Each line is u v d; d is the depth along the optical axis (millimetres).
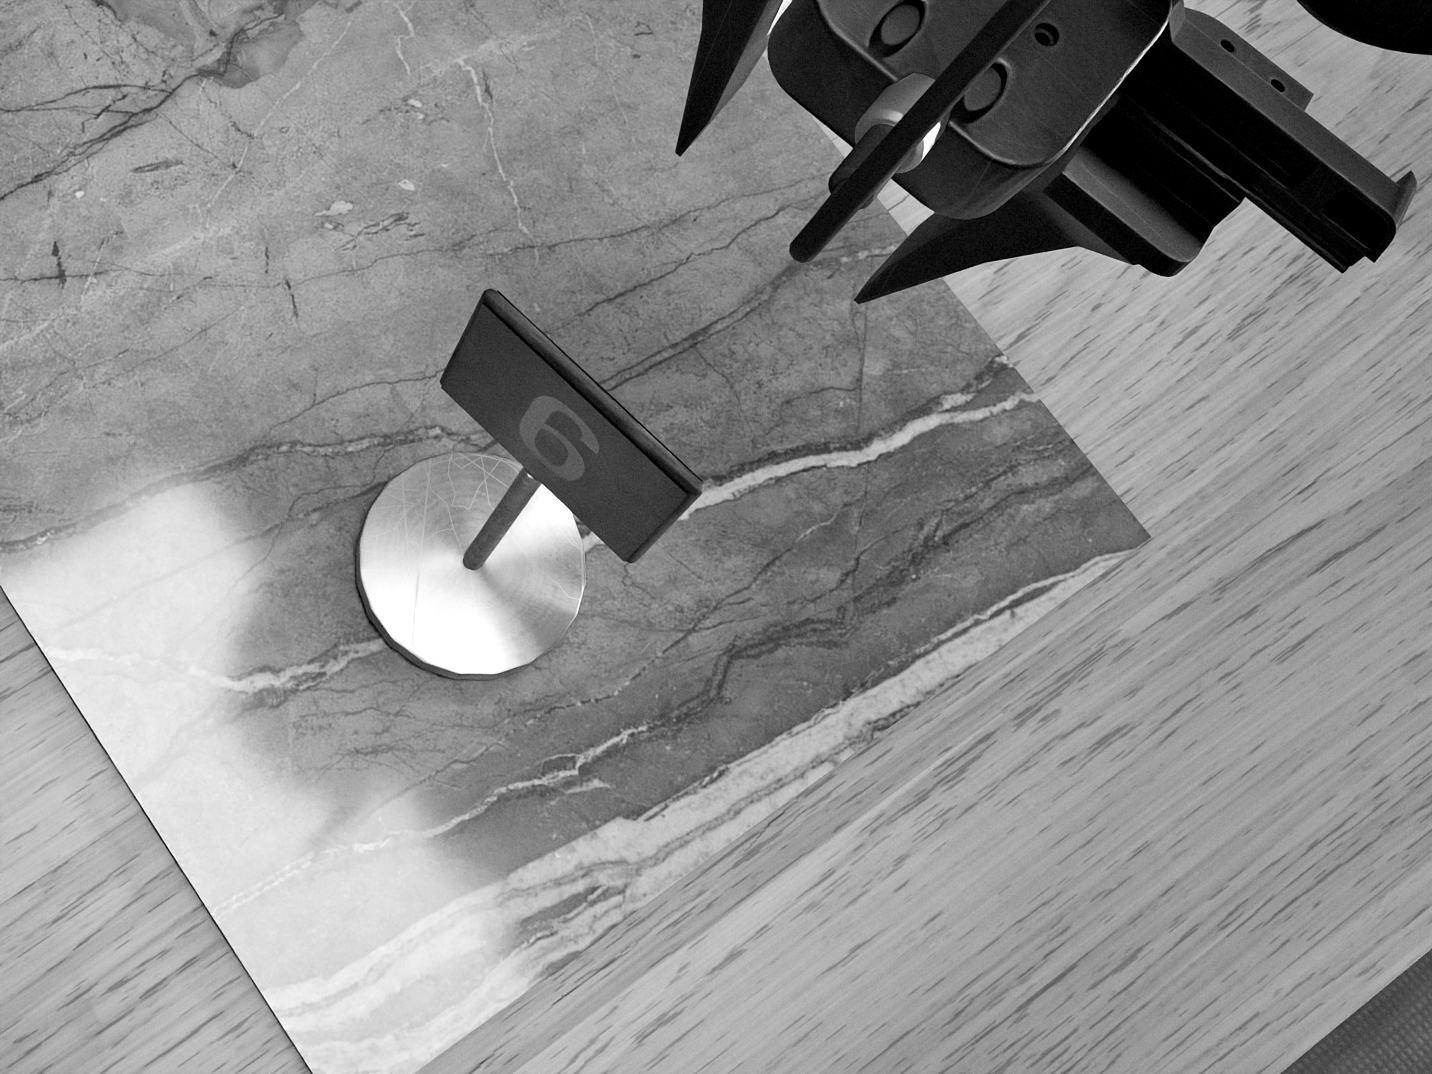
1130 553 684
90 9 723
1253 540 688
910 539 678
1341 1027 911
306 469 673
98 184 701
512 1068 619
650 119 722
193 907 628
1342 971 643
